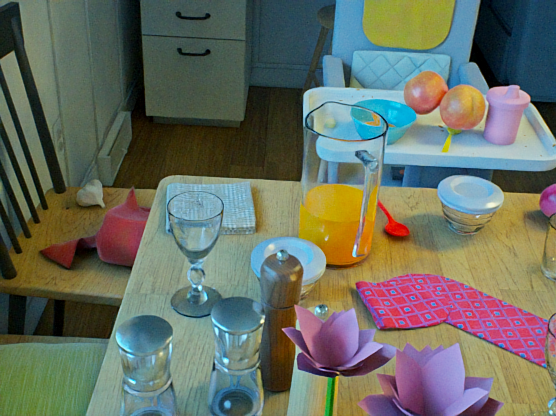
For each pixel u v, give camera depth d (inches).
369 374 36.58
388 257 44.87
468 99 55.11
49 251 62.01
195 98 120.25
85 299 58.98
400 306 40.66
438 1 69.12
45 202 68.02
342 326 13.93
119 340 29.91
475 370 37.19
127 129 117.00
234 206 48.02
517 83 132.66
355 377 36.36
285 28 135.62
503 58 138.31
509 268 44.56
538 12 125.92
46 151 68.69
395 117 57.84
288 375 34.94
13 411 43.08
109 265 61.74
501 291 42.65
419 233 47.22
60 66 86.70
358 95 62.89
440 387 12.75
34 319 81.48
